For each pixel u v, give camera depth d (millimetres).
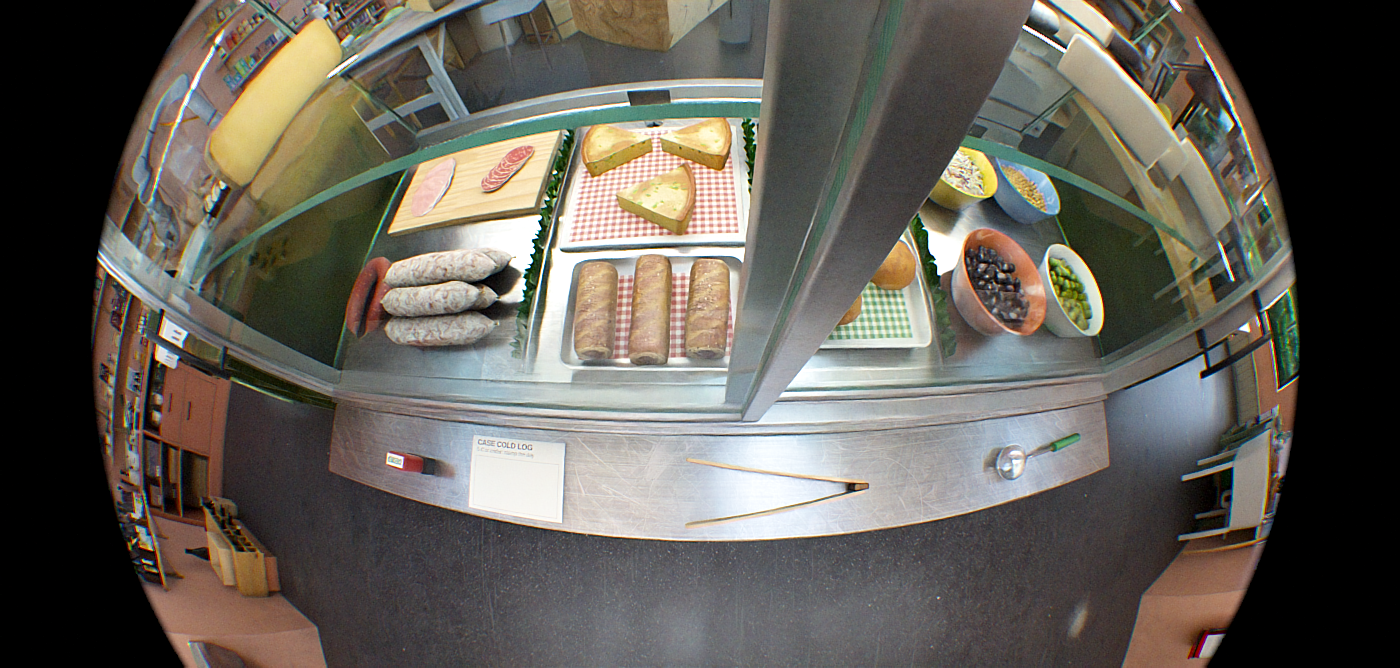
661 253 477
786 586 920
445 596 907
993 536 899
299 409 1151
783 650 846
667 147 572
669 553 971
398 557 946
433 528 992
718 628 884
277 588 770
